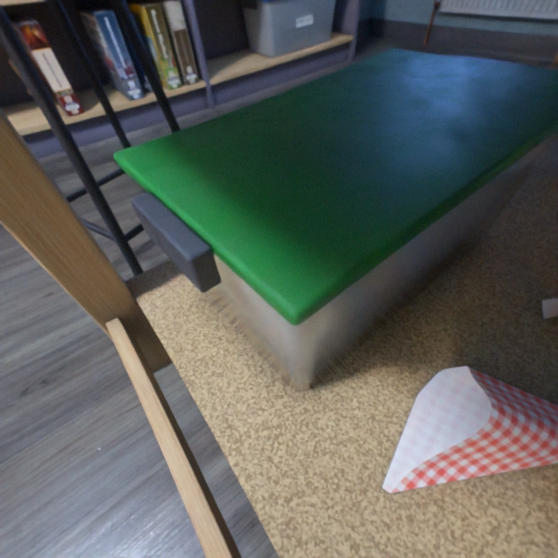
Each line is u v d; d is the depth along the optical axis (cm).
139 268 69.9
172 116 65.2
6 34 43.1
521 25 182.1
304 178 30.0
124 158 35.1
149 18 139.1
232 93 179.7
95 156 144.6
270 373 43.6
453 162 29.8
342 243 23.4
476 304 49.0
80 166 54.2
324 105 41.5
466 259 55.4
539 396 39.5
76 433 62.9
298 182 29.6
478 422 37.8
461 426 37.6
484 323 46.7
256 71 181.0
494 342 44.5
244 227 25.6
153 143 37.3
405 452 36.1
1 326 82.3
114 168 136.1
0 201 36.0
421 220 24.7
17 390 70.1
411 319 47.9
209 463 57.4
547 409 35.5
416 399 39.7
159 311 52.5
